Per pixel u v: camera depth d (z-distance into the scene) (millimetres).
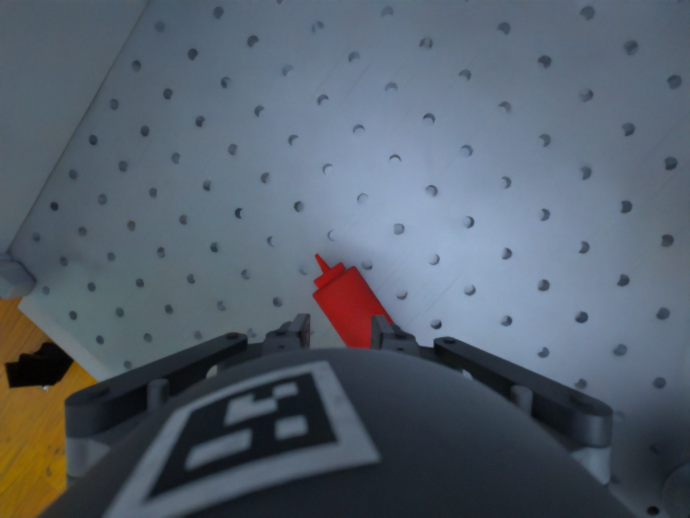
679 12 267
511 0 285
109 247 382
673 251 289
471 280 320
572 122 289
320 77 319
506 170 303
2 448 1508
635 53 275
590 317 307
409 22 300
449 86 301
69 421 68
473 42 293
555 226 302
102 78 352
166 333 384
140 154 360
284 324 156
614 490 324
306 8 313
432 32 298
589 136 288
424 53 301
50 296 405
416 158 314
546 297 311
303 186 335
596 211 295
